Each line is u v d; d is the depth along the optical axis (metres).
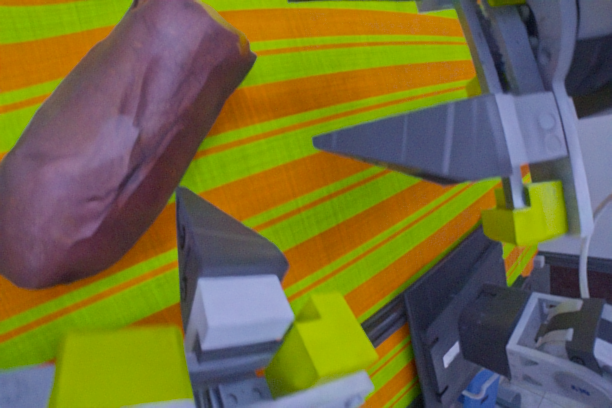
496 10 0.087
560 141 0.079
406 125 0.087
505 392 1.397
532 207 0.090
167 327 0.052
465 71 0.365
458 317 0.287
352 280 0.256
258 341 0.077
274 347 0.079
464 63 0.365
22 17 0.134
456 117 0.081
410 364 0.300
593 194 0.395
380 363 0.276
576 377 0.182
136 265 0.170
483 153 0.078
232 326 0.064
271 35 0.218
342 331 0.074
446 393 0.283
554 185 0.088
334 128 0.248
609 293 1.663
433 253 0.317
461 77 0.358
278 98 0.221
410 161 0.087
